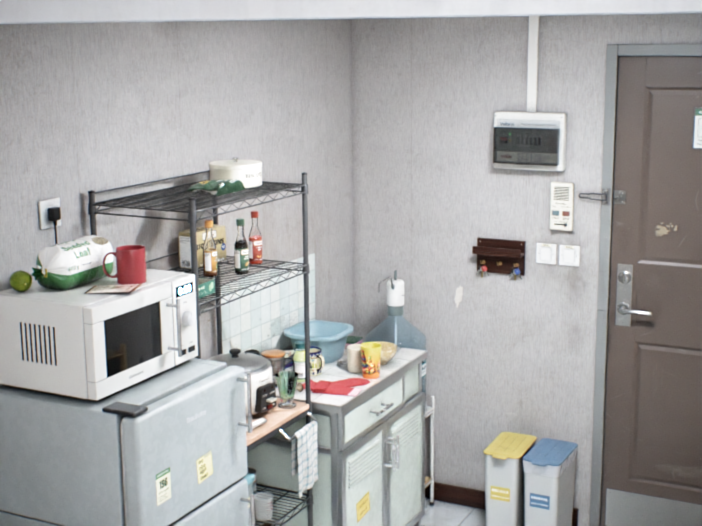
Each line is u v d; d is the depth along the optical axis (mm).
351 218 4992
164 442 2822
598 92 4404
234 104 4056
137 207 3262
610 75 4361
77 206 3332
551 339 4682
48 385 2864
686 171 4306
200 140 3881
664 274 4417
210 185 3511
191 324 3108
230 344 4165
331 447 3941
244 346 4256
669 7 1828
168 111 3700
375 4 2065
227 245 4091
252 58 4140
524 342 4740
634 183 4406
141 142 3584
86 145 3346
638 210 4418
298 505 3898
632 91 4345
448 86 4687
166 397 2879
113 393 2902
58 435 2839
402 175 4859
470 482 4980
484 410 4884
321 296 4793
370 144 4903
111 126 3443
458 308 4852
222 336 4111
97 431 2775
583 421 4683
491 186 4680
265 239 4332
